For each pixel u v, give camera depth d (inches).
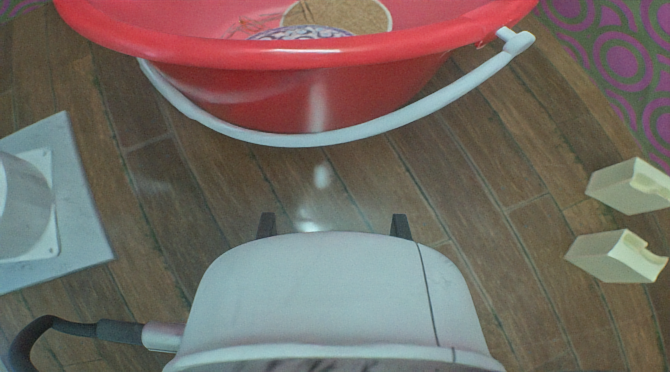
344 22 14.08
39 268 12.24
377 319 3.24
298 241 4.26
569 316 12.81
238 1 14.59
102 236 12.68
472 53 15.54
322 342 2.96
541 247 13.50
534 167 14.29
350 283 3.63
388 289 3.61
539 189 14.07
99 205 13.41
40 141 13.51
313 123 11.30
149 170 13.81
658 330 12.60
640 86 13.00
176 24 13.00
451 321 3.45
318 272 3.76
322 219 13.55
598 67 14.68
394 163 14.14
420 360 2.43
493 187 14.03
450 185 13.99
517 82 15.25
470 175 14.11
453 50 9.10
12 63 15.00
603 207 13.97
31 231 11.59
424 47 5.95
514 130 14.65
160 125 14.27
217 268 4.27
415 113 7.85
